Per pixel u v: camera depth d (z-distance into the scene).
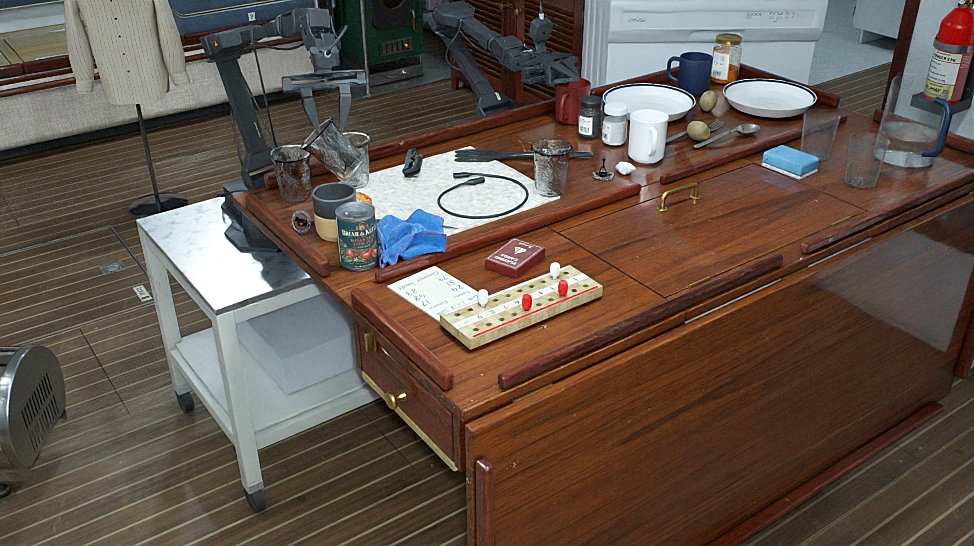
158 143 3.972
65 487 2.179
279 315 2.224
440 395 1.303
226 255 1.994
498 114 2.135
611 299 1.501
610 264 1.601
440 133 2.053
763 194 1.834
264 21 4.208
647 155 1.946
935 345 2.062
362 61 4.478
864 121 2.168
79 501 2.139
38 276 3.018
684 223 1.728
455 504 2.127
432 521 2.081
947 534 2.043
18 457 2.037
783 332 1.637
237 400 1.934
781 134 2.043
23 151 3.865
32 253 3.150
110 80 3.120
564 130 2.128
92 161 3.810
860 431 2.020
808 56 2.719
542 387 1.335
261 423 2.036
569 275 1.520
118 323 2.776
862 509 2.108
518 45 2.234
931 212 1.810
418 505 2.124
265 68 4.238
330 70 1.669
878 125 2.146
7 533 2.055
